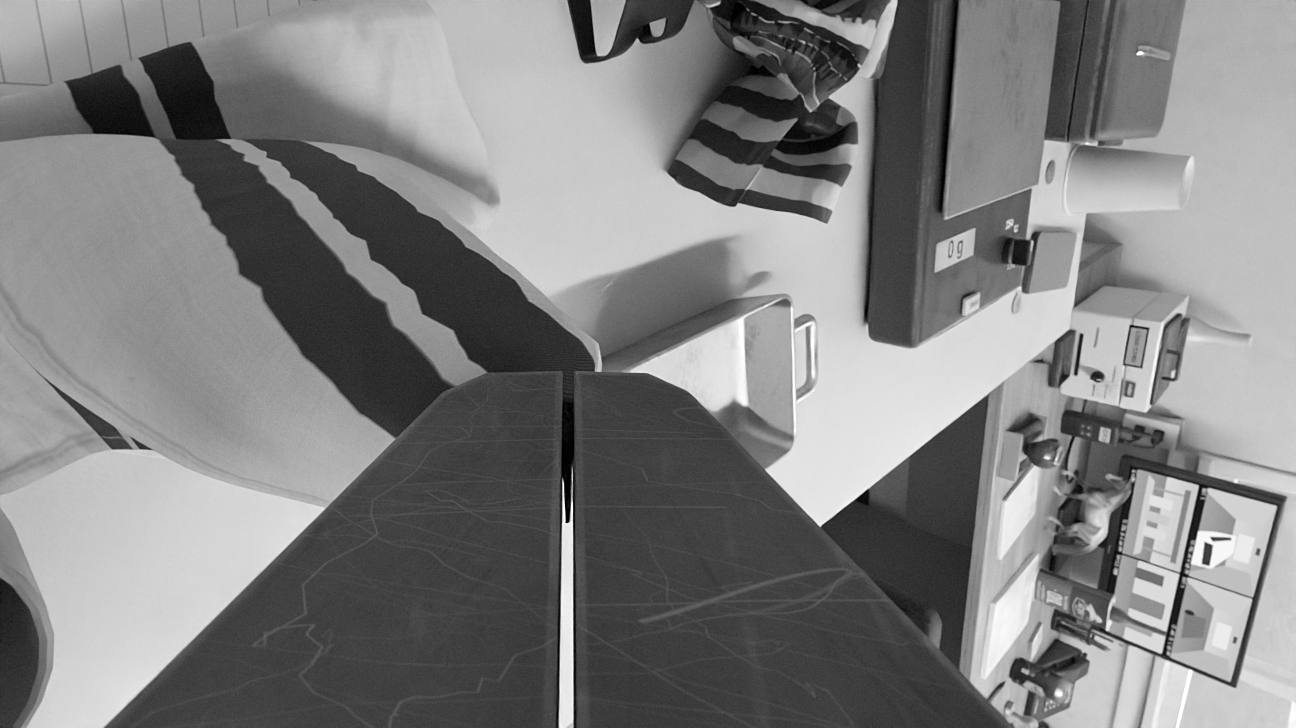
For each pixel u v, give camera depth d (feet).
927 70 1.590
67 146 0.589
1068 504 6.085
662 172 1.281
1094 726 7.147
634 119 1.210
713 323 1.285
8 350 0.634
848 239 1.774
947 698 0.182
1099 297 5.293
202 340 0.434
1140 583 5.927
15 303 0.524
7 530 0.660
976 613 5.027
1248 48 5.006
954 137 1.644
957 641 6.263
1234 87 5.113
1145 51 2.242
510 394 0.300
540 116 1.079
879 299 1.824
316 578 0.207
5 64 0.654
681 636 0.194
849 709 0.178
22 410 0.675
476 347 0.367
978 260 1.955
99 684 0.816
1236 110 5.139
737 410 1.564
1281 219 5.125
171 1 0.729
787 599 0.208
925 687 0.185
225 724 0.167
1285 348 5.303
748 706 0.177
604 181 1.191
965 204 1.759
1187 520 5.556
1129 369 4.927
